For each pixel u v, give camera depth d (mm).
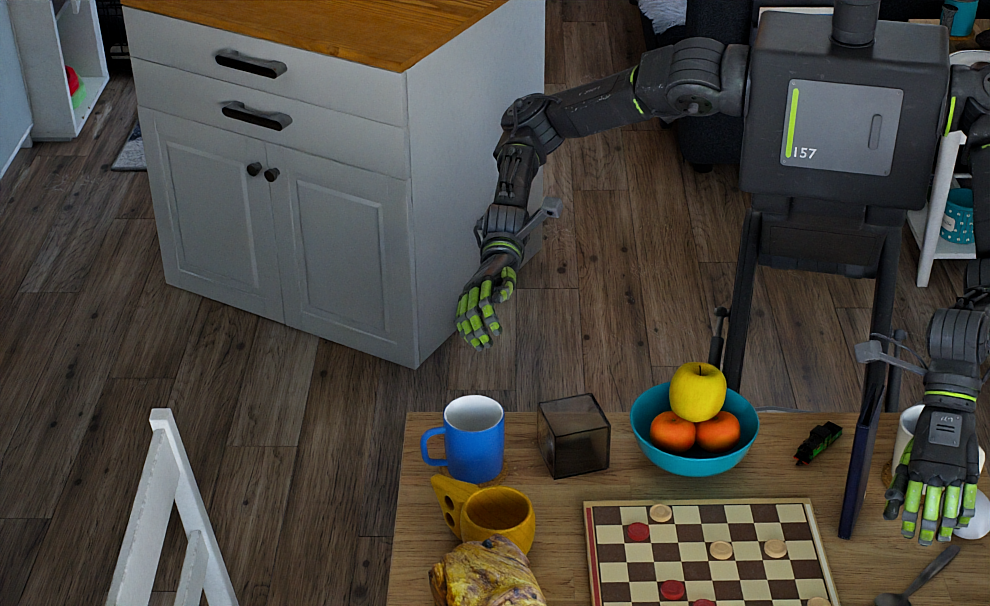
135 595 1657
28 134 4285
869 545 1819
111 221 3946
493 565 1593
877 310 2591
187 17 3163
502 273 2004
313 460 3101
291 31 3065
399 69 2933
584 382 3329
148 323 3536
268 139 3227
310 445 3143
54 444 3150
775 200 2245
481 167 3371
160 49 3256
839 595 1747
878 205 2164
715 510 1859
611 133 4366
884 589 1755
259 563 2840
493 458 1892
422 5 3183
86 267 3751
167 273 3654
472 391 3301
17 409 3254
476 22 3157
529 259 3765
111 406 3261
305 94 3100
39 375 3360
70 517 2955
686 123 4009
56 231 3903
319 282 3379
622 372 3358
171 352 3434
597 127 2279
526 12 3350
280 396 3289
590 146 4297
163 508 1802
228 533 2912
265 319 3547
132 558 1662
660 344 3451
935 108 2056
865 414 1738
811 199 2231
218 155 3344
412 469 1946
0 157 4005
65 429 3193
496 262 2027
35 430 3191
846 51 2069
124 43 4626
